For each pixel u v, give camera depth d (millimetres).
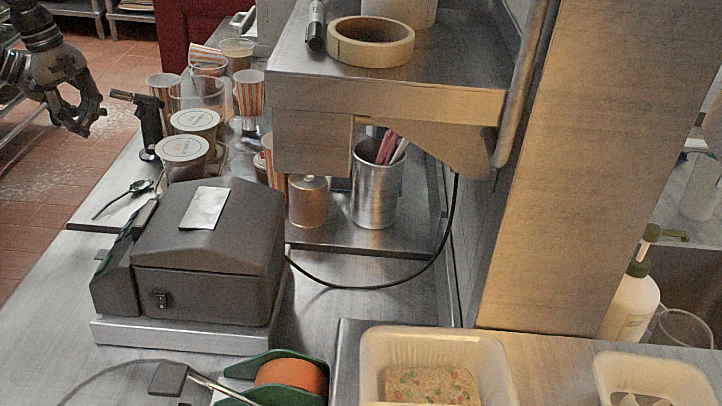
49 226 2411
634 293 736
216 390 620
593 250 631
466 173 681
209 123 1136
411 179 1253
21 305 884
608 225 610
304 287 959
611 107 531
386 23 623
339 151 605
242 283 771
